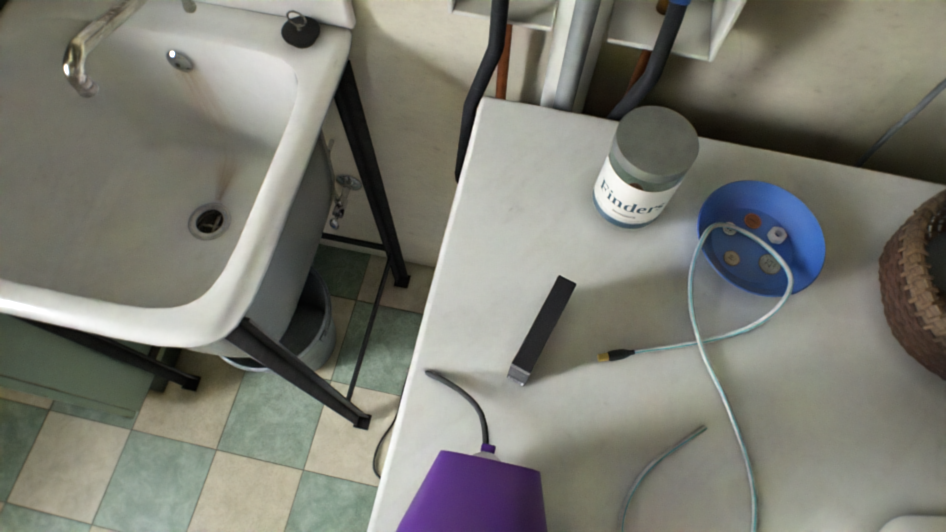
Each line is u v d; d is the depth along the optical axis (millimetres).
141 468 1370
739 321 589
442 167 1096
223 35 759
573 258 611
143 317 609
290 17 770
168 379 1359
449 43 790
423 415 544
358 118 915
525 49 771
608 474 529
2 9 806
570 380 561
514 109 683
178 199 978
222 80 829
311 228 861
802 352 579
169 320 608
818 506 523
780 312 594
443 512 271
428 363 563
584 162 657
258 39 758
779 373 570
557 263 608
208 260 937
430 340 572
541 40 750
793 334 586
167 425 1410
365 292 1558
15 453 1373
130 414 1305
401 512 511
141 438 1396
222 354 813
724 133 841
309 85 731
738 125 820
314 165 814
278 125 903
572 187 644
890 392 565
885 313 587
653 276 606
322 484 1369
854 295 604
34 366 997
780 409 556
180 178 990
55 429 1397
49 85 828
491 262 606
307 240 855
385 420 1431
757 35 672
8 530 1308
